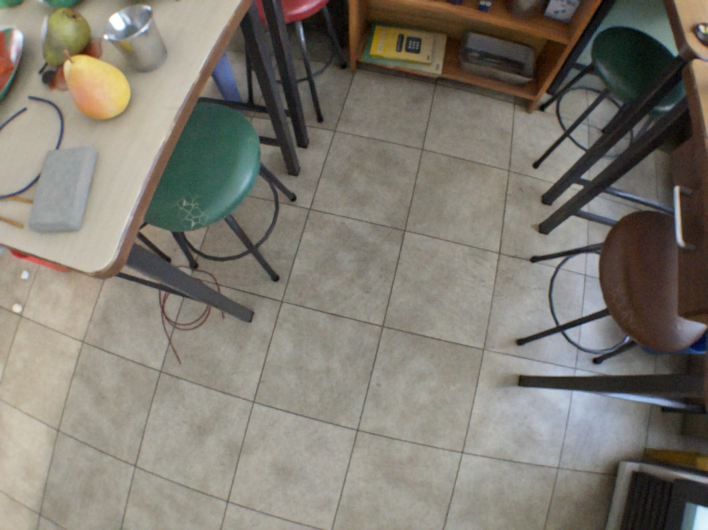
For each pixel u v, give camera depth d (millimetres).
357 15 1116
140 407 1021
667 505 721
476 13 972
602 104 1318
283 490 964
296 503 954
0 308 1099
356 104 1301
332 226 1174
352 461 987
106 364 1055
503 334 1081
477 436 1003
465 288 1120
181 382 1044
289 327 1090
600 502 936
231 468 979
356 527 936
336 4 1184
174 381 1045
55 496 934
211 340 1079
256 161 748
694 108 476
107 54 486
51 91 470
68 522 913
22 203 418
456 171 1227
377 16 1272
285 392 1040
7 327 1081
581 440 990
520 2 925
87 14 516
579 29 904
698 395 413
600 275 699
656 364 1046
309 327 1090
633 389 552
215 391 1039
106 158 433
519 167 1233
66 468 961
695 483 649
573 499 942
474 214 1185
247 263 1143
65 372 1044
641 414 1004
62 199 394
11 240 404
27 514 911
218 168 729
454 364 1059
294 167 1166
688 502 645
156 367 1055
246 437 1004
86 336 1077
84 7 523
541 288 1118
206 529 928
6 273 1134
